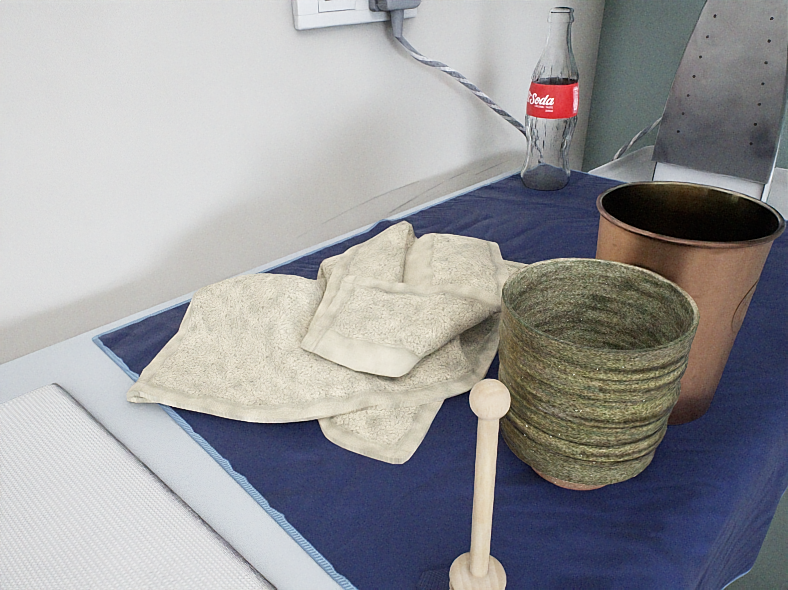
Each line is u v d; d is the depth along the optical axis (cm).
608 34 85.9
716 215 32.7
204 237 53.3
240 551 26.1
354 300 36.9
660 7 79.8
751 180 62.0
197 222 52.3
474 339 39.2
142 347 39.9
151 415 34.0
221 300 39.5
